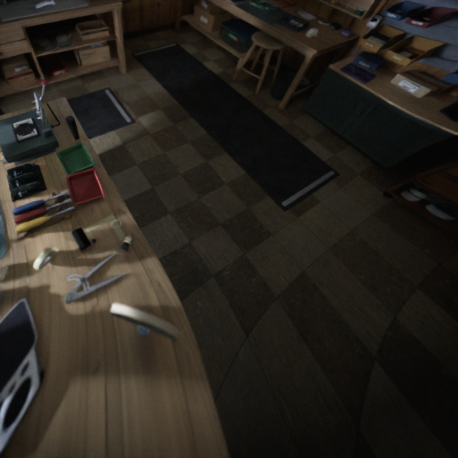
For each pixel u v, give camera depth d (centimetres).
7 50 209.8
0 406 70.8
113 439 69.0
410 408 141.8
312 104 244.8
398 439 137.8
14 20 198.8
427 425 141.1
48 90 267.3
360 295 156.6
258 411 132.8
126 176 200.9
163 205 185.5
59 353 73.4
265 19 238.5
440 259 175.2
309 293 153.1
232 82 289.9
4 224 91.5
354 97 208.3
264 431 131.4
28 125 118.1
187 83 284.7
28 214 90.3
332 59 248.8
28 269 82.7
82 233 87.7
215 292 149.1
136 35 350.2
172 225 175.4
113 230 91.9
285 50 298.2
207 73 299.3
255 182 201.9
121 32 254.6
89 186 103.6
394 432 138.2
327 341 144.7
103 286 79.9
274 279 155.1
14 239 88.2
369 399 140.0
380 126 199.2
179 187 196.2
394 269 167.0
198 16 335.8
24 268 82.9
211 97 269.9
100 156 212.9
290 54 294.7
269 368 137.5
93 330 74.8
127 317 58.7
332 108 228.7
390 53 188.9
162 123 241.5
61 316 76.3
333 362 142.0
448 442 140.8
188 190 194.8
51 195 100.3
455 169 159.4
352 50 236.5
